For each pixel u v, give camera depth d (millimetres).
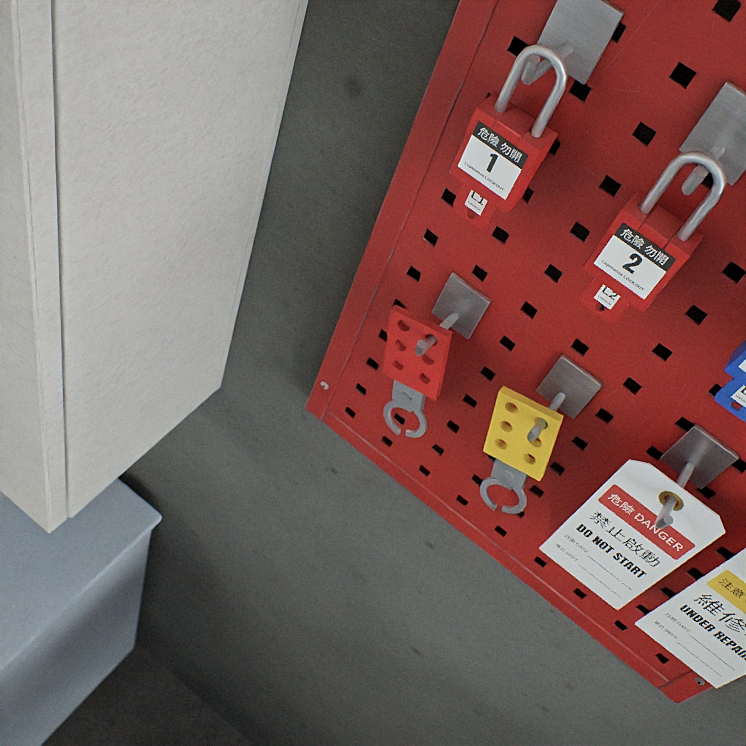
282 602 1157
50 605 1068
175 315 697
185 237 625
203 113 538
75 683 1403
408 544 885
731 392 483
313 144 633
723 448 548
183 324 723
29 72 396
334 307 729
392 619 1003
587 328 559
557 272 574
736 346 504
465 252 581
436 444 759
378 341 688
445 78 509
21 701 1205
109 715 1591
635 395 569
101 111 453
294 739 1469
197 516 1151
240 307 809
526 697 930
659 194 437
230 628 1331
